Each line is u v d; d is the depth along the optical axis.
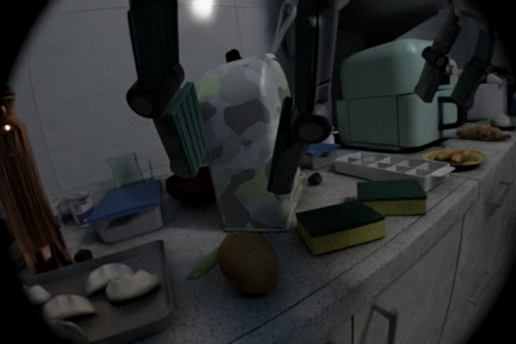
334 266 0.266
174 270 0.304
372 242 0.295
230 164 0.345
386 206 0.346
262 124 0.316
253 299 0.237
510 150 0.546
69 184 0.569
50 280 0.288
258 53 0.788
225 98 0.322
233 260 0.229
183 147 0.105
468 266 0.531
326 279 0.248
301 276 0.259
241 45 0.754
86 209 0.491
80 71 0.548
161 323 0.202
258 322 0.208
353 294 0.232
